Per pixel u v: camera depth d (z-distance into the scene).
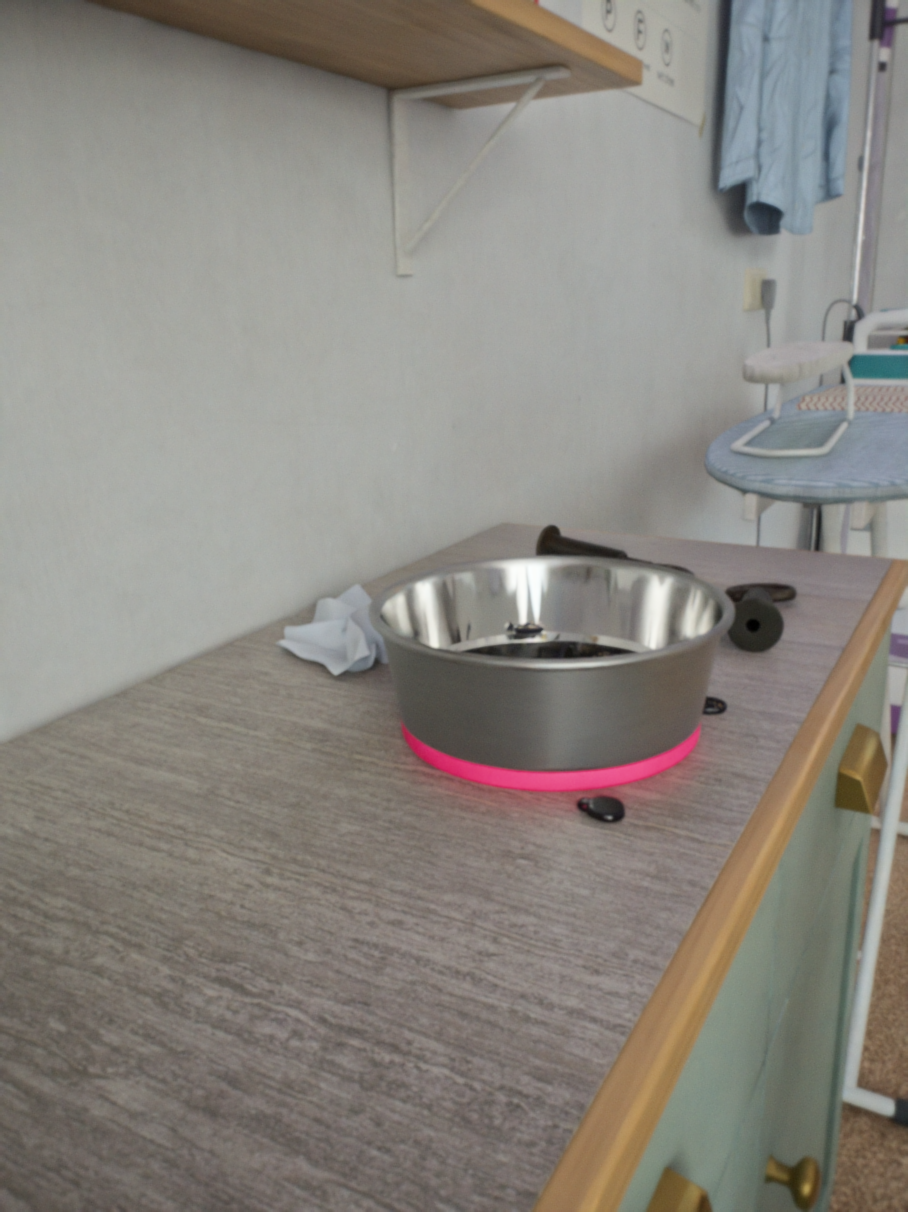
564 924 0.393
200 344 0.698
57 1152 0.293
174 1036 0.339
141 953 0.383
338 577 0.875
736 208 1.820
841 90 1.908
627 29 1.281
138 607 0.677
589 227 1.257
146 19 0.625
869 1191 1.223
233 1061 0.327
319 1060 0.326
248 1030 0.341
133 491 0.661
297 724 0.587
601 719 0.481
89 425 0.624
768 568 0.886
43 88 0.568
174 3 0.591
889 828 1.452
